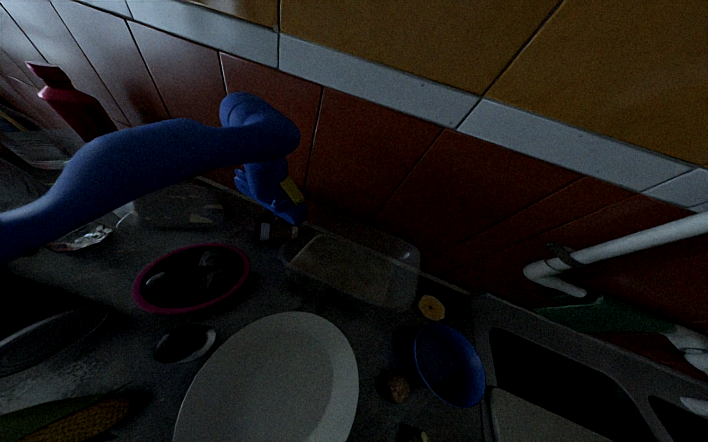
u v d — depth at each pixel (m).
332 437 0.232
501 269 0.420
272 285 0.402
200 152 0.188
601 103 0.197
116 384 0.246
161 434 0.225
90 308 0.256
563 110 0.210
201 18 0.279
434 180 0.327
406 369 0.344
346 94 0.282
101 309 0.271
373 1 0.204
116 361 0.261
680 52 0.161
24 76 0.578
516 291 0.453
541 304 0.454
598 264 0.326
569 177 0.253
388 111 0.276
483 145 0.263
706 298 0.300
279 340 0.303
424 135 0.282
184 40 0.313
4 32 0.465
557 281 0.339
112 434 0.207
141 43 0.346
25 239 0.156
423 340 0.388
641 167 0.220
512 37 0.188
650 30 0.159
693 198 0.223
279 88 0.311
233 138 0.194
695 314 0.326
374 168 0.354
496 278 0.449
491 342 0.539
